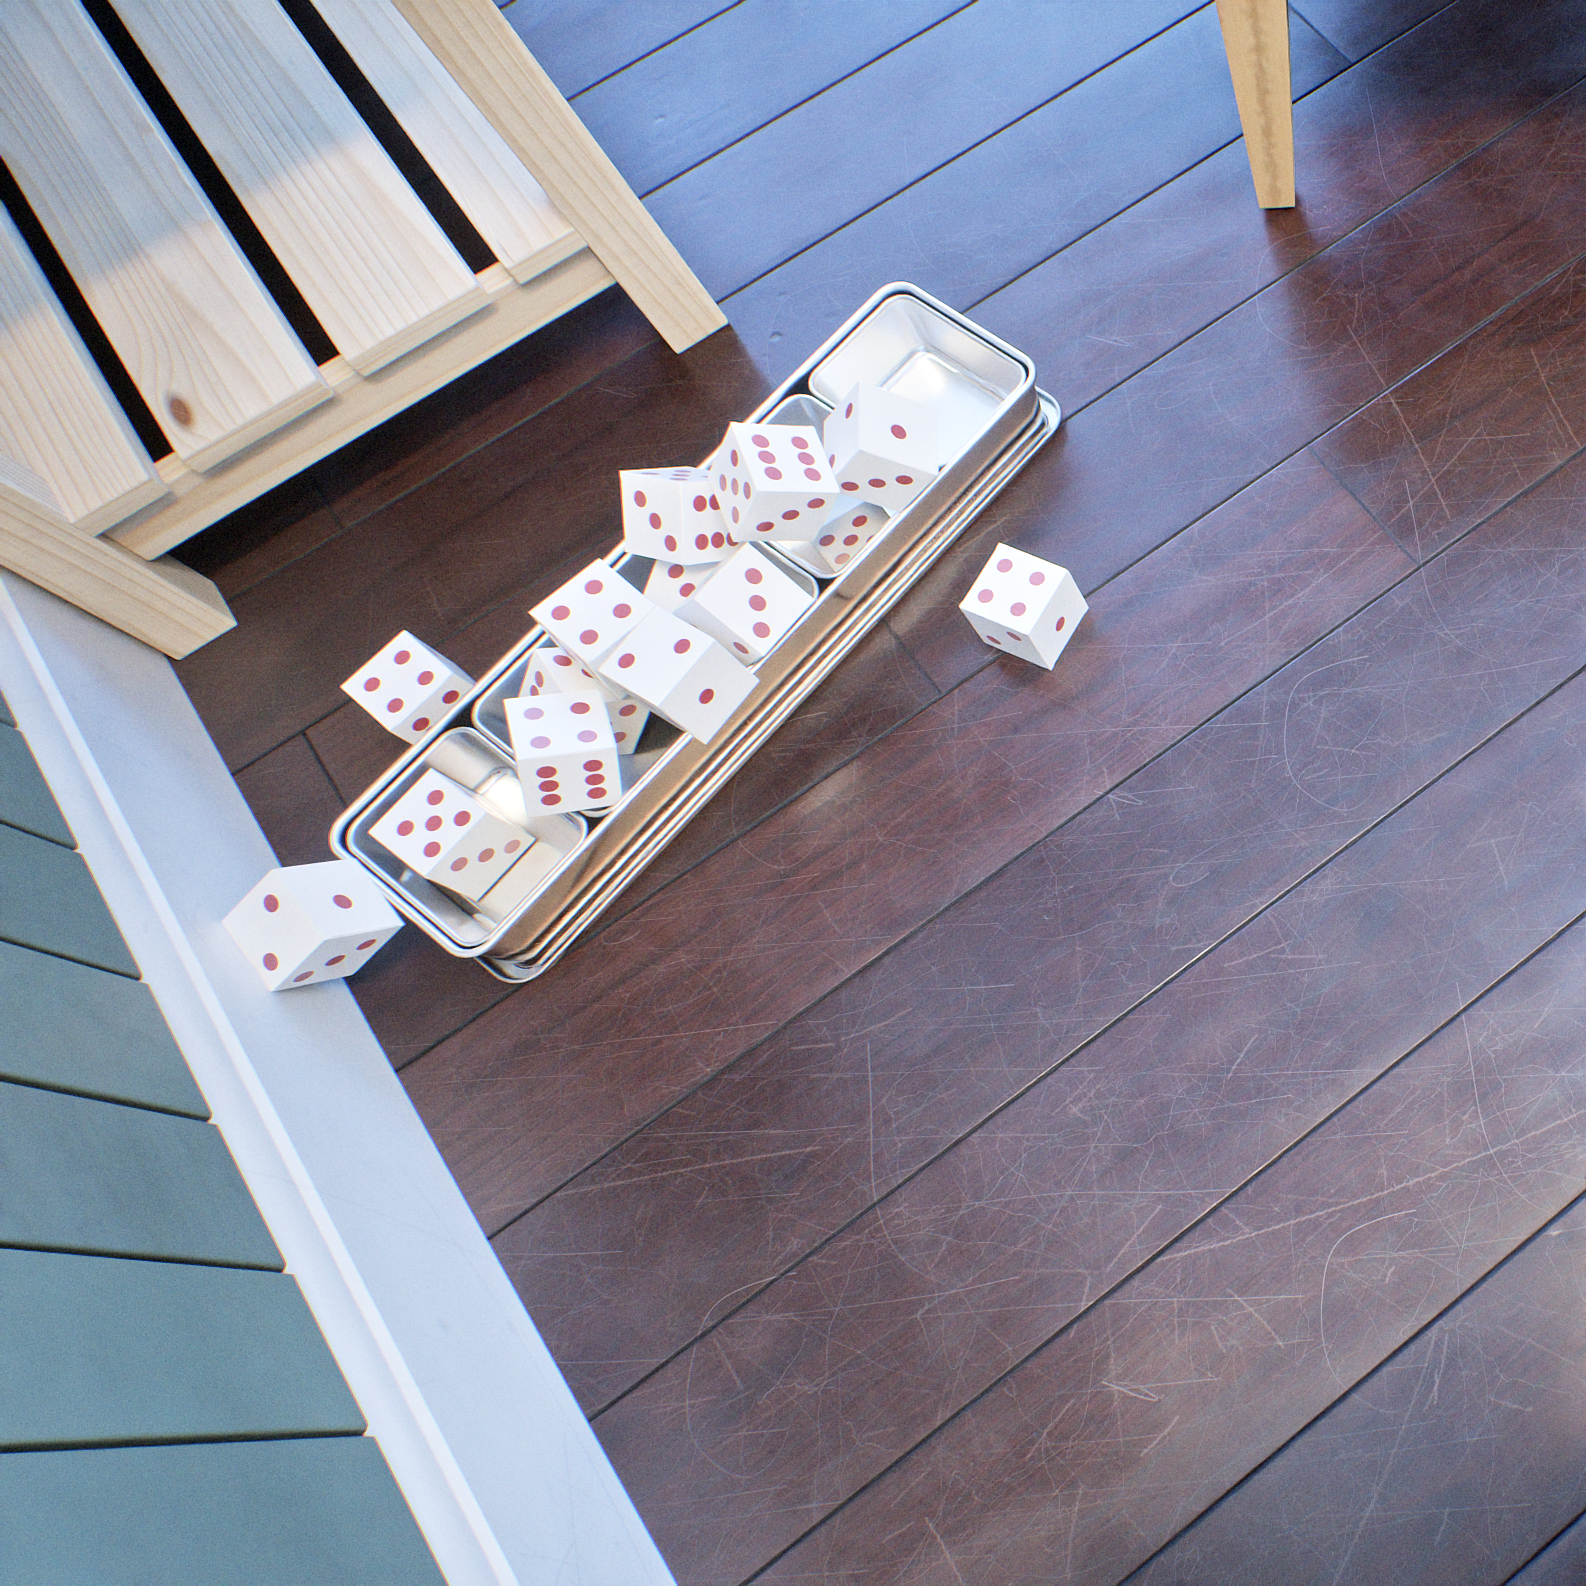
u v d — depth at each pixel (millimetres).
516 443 1084
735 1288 870
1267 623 1008
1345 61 1178
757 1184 891
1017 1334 855
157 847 862
